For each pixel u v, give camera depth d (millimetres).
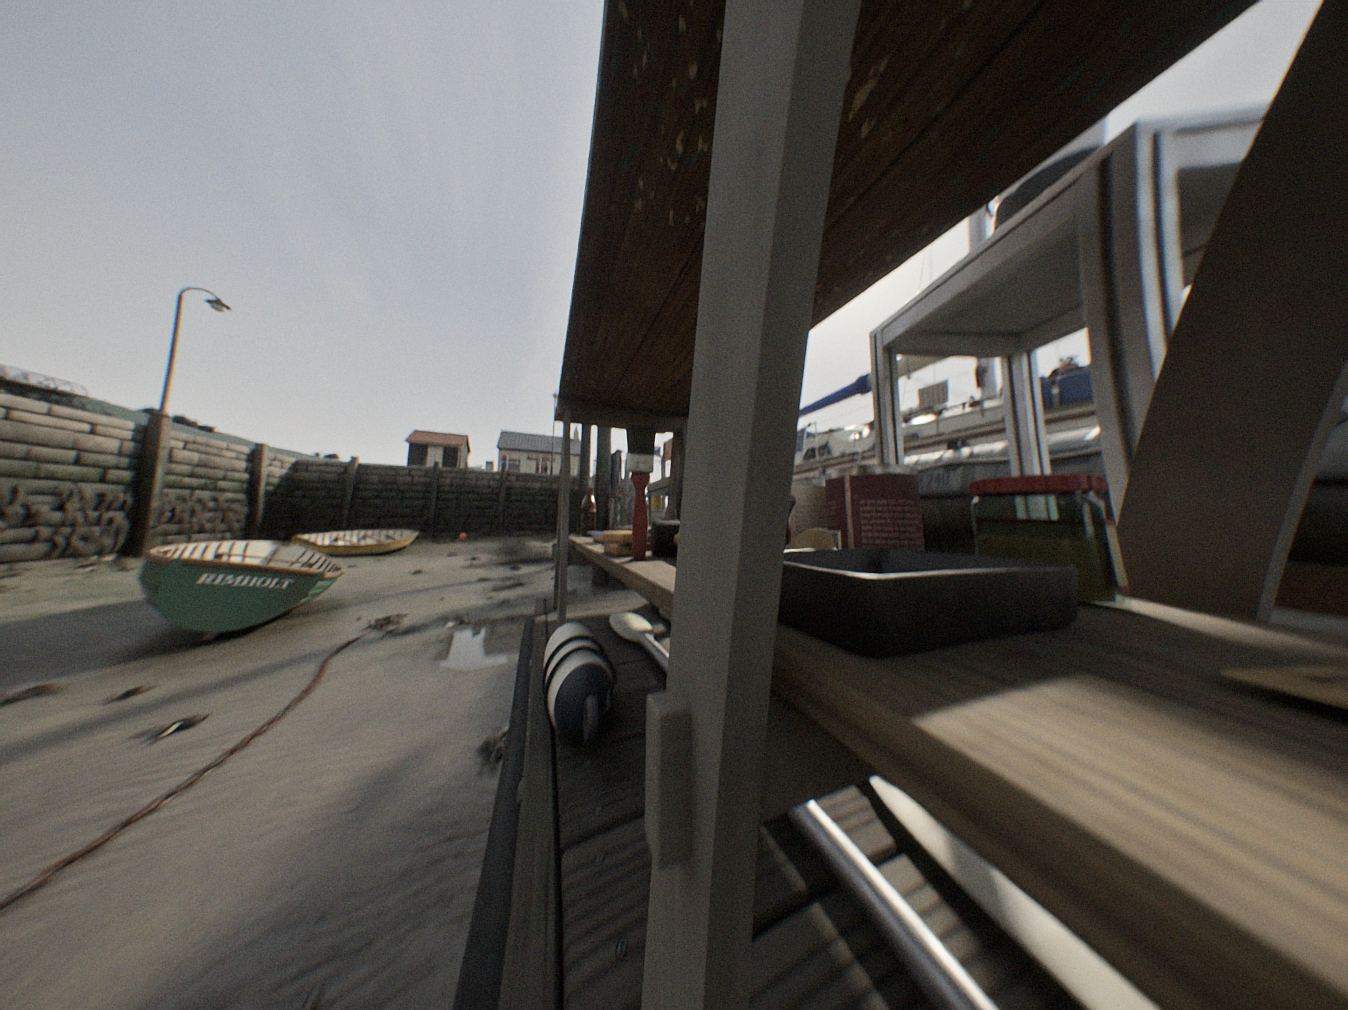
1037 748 108
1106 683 160
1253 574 342
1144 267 439
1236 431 349
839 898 361
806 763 186
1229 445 351
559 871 402
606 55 369
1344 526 926
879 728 122
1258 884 81
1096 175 480
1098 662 183
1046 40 389
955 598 182
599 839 407
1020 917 350
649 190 498
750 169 135
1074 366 3716
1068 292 713
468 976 382
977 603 191
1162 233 446
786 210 120
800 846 405
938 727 112
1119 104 453
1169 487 370
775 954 317
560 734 592
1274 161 354
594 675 563
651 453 577
